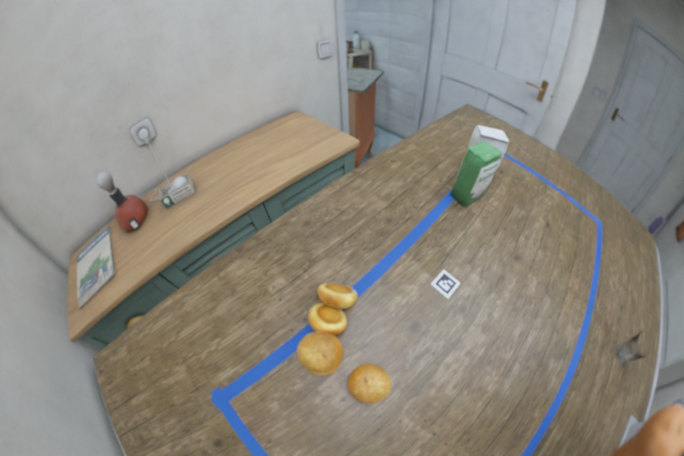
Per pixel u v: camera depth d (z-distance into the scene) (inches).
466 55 48.42
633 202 47.86
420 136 32.63
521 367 12.79
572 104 35.12
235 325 16.87
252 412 12.50
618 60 29.15
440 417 11.70
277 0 24.76
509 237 20.73
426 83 65.40
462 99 58.27
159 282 22.38
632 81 28.20
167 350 14.99
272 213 30.07
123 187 25.86
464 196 22.68
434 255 20.19
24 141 9.65
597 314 13.47
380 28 65.52
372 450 10.68
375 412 12.52
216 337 16.14
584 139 60.33
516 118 48.24
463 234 21.40
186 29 19.90
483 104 53.52
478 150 19.58
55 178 16.00
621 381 7.79
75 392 10.74
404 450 10.44
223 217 24.67
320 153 31.03
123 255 21.65
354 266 20.02
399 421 11.93
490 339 14.84
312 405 13.03
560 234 20.26
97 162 20.80
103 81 15.97
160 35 18.02
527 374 12.28
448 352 14.76
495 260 19.27
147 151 26.29
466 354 14.43
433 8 45.86
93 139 18.83
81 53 11.32
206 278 19.62
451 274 18.87
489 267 18.89
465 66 50.46
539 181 26.06
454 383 13.18
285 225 23.19
